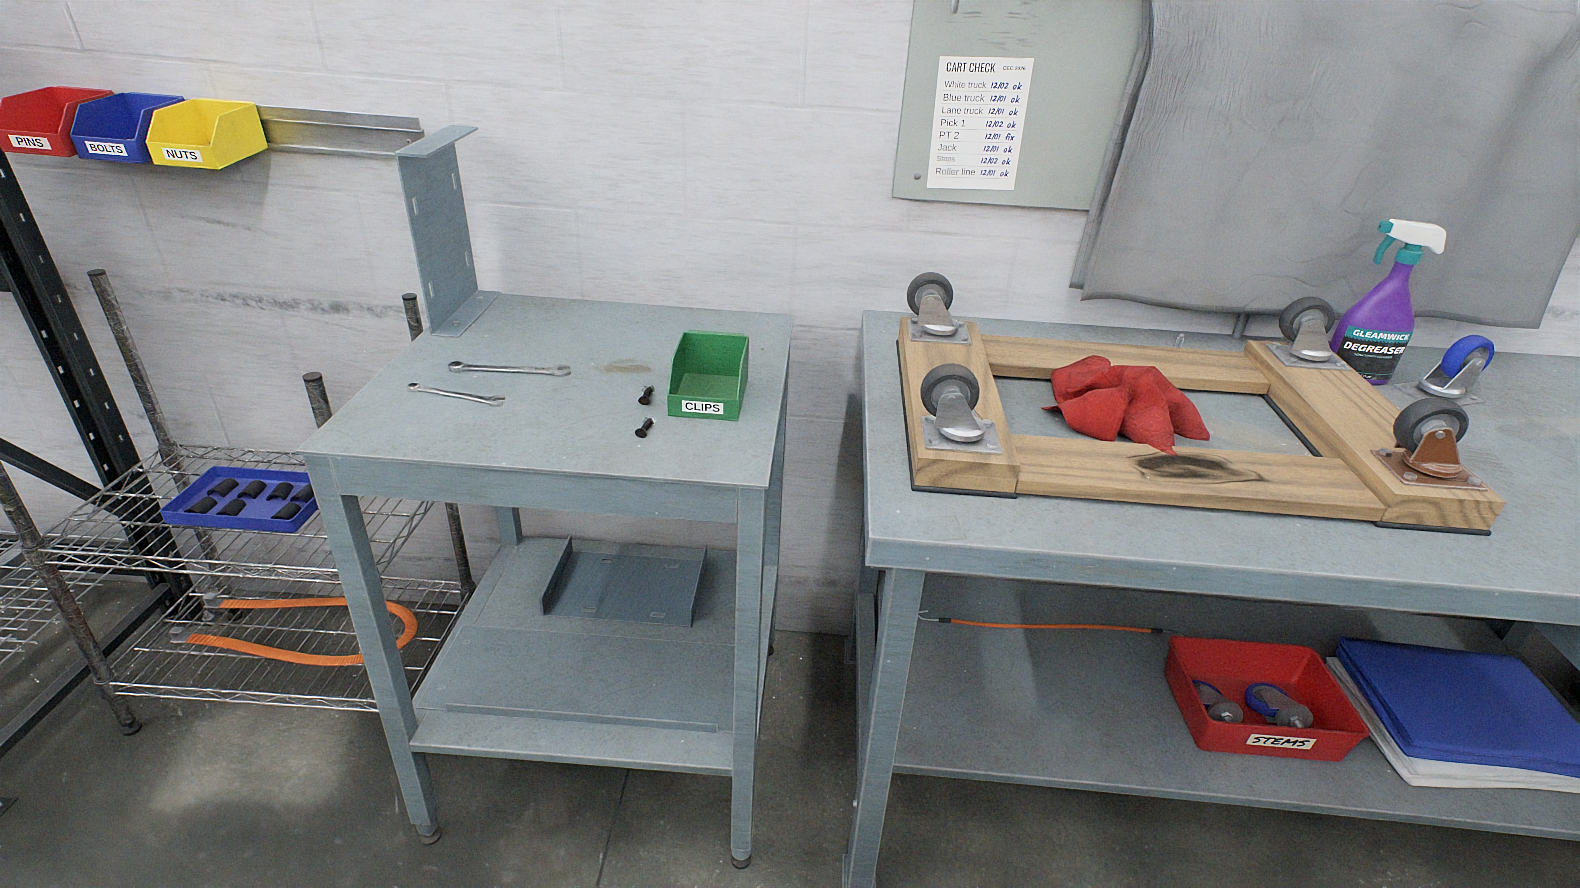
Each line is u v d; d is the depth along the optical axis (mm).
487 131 1478
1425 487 1070
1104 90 1370
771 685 1903
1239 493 1076
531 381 1294
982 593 1848
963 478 1081
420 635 1981
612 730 1444
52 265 1569
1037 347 1425
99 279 1563
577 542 1865
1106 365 1365
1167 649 1734
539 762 1704
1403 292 1352
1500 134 1312
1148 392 1198
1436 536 1070
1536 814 1457
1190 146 1350
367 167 1524
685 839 1579
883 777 1338
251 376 1767
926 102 1394
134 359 1650
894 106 1416
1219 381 1356
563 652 1585
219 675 1858
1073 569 1013
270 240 1609
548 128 1469
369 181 1537
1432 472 1073
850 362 1667
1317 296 1466
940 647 1703
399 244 1596
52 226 1622
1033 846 1605
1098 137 1407
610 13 1369
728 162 1479
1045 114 1393
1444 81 1282
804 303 1608
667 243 1563
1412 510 1065
